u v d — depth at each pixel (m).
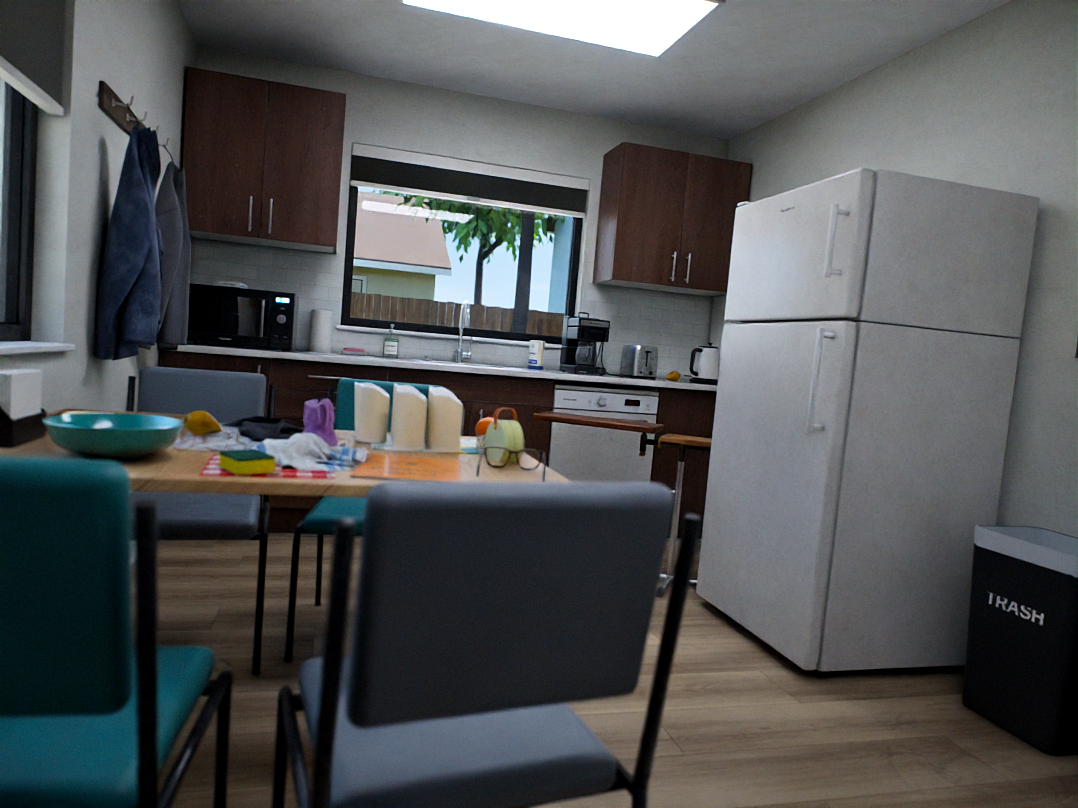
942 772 1.925
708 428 4.125
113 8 2.432
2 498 0.737
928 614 2.520
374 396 1.877
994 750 2.066
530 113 4.271
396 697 0.836
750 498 2.769
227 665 2.187
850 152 3.502
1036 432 2.492
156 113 3.056
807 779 1.837
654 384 3.968
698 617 2.952
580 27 3.154
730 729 2.058
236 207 3.600
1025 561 2.142
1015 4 2.674
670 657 0.967
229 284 3.609
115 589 0.786
